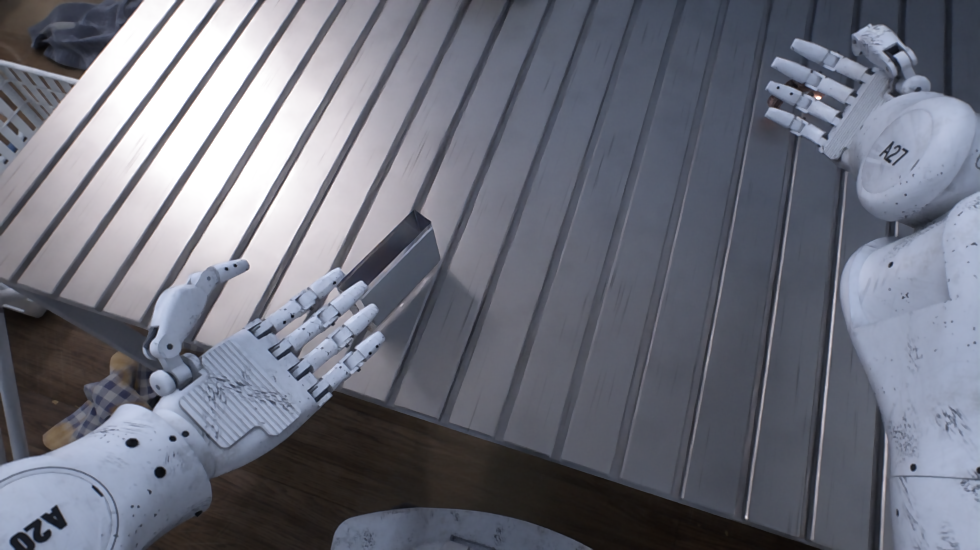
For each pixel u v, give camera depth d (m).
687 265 0.613
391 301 0.584
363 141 0.698
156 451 0.326
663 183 0.658
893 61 0.448
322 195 0.677
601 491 1.282
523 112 0.708
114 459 0.310
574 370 0.570
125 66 0.765
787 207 0.644
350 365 0.470
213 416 0.380
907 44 0.734
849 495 0.512
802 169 0.660
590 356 0.574
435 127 0.703
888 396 0.339
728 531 1.240
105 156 0.707
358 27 0.780
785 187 0.664
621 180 0.661
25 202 0.685
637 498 1.274
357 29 0.778
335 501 1.292
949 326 0.307
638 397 0.557
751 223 0.632
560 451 0.548
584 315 0.593
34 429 1.384
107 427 0.329
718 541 1.232
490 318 0.595
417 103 0.732
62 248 0.648
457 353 0.580
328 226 0.648
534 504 1.275
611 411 0.551
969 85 0.703
